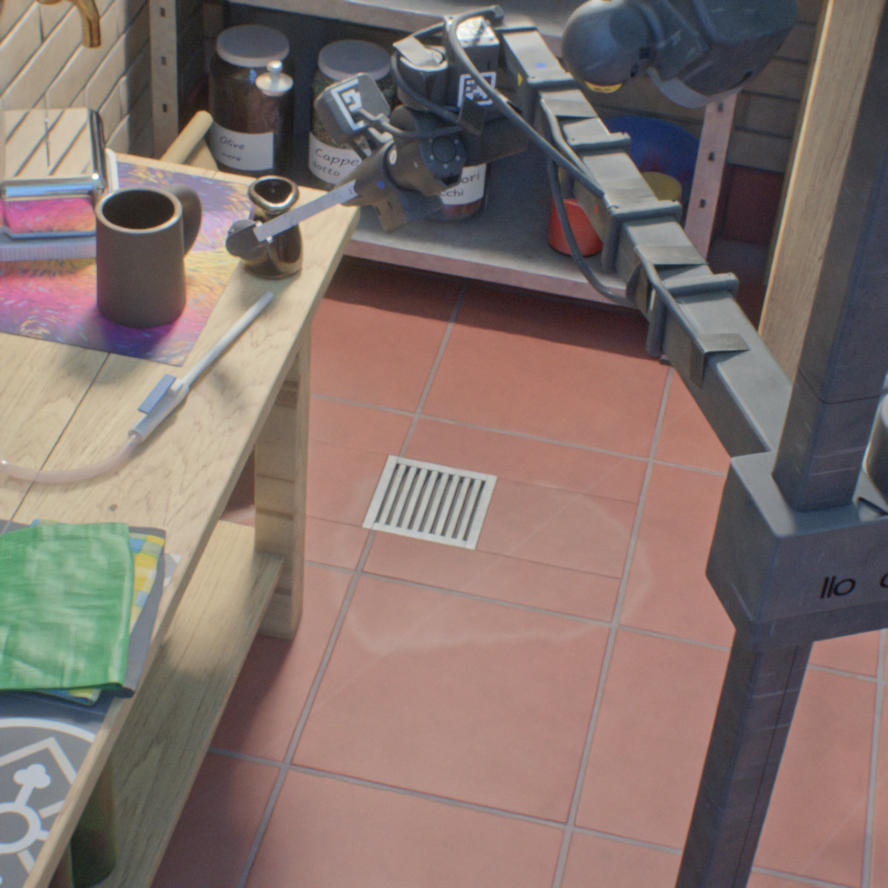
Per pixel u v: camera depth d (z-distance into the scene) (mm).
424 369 2851
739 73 1040
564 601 2508
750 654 1232
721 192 3099
